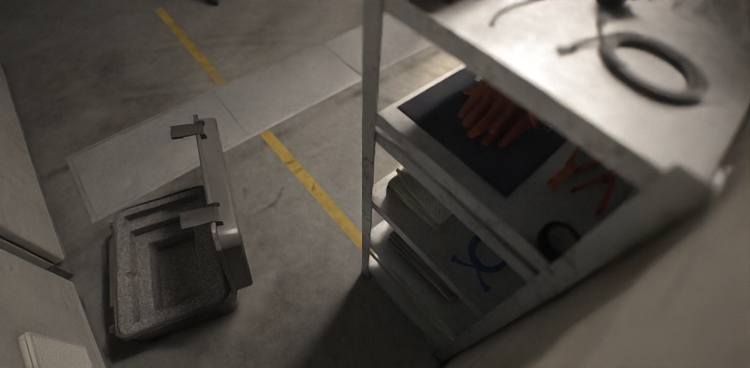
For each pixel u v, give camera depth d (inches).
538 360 12.57
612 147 11.26
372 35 17.88
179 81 70.57
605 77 12.83
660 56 13.99
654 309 8.05
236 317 45.24
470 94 25.76
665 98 12.16
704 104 12.44
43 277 36.69
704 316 6.13
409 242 29.87
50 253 41.57
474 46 13.44
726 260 6.95
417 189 29.78
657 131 11.31
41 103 64.40
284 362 42.64
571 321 13.02
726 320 5.52
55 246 43.31
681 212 10.43
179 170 57.76
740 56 14.80
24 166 48.60
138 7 85.75
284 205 55.64
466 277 27.83
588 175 22.72
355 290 48.69
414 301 38.17
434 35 14.74
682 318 6.71
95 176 55.74
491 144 23.48
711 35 15.67
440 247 29.19
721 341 5.24
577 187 21.20
